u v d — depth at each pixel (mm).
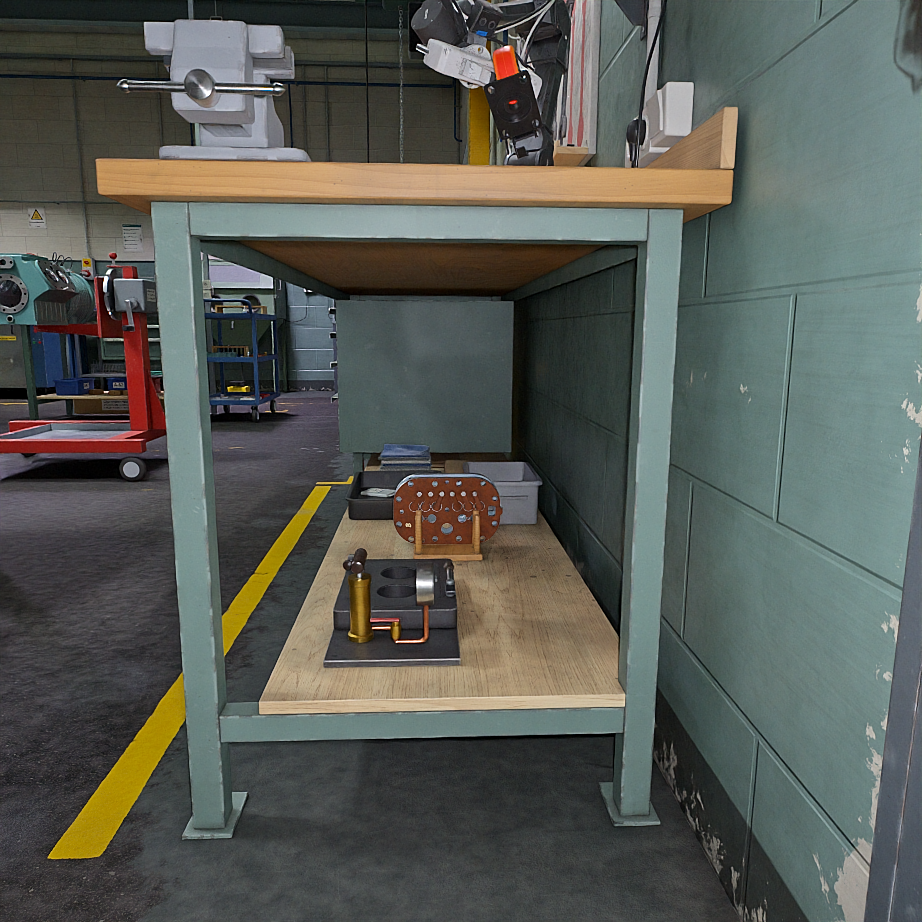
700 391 1003
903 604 571
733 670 898
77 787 1131
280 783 1144
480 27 1130
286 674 1080
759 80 822
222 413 6271
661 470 969
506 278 2099
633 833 1034
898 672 577
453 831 1036
